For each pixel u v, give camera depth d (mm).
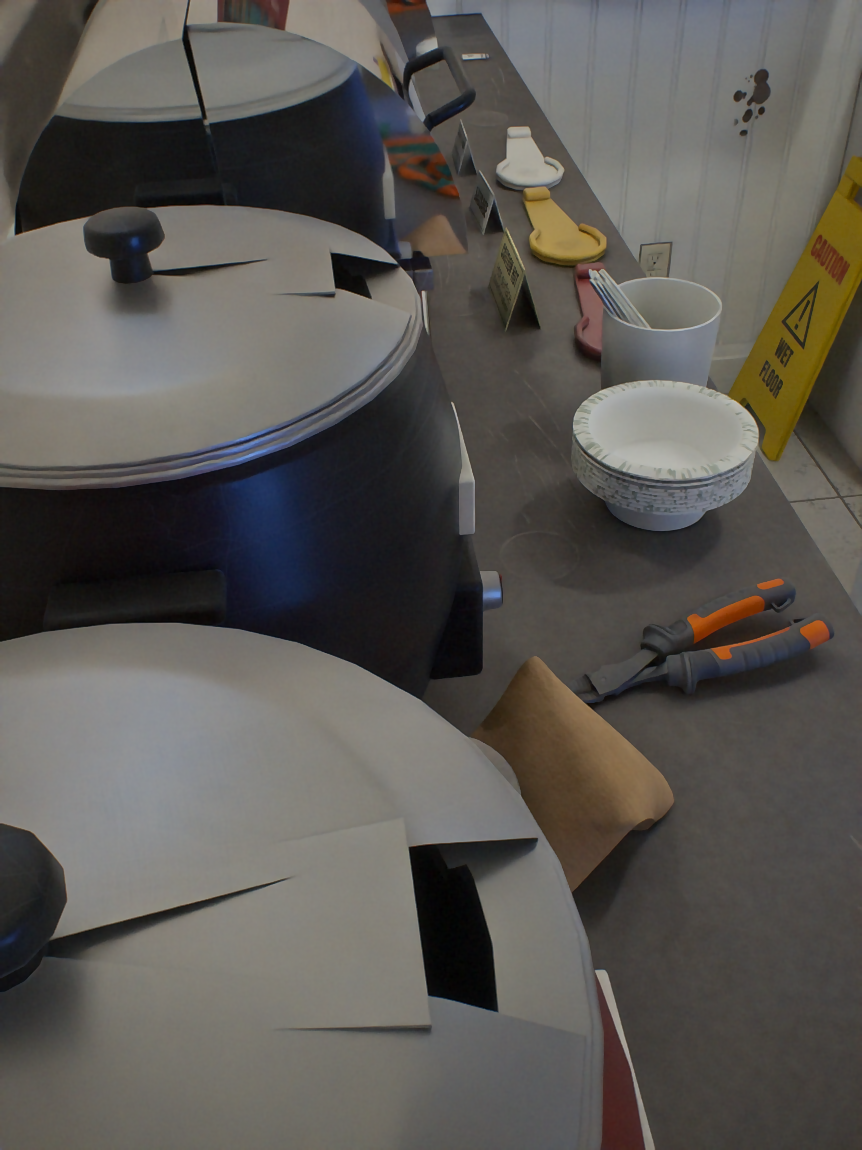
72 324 554
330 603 553
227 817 317
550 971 298
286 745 339
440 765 343
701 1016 589
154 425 500
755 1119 547
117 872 301
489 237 1366
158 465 492
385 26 976
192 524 507
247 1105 255
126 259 573
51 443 496
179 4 824
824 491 2464
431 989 421
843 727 739
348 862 304
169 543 508
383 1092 257
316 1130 251
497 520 926
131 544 505
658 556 882
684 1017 588
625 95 2309
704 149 2402
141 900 294
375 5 1012
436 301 1238
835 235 2396
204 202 819
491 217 1413
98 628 404
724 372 2756
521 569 876
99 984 275
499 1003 292
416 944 284
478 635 699
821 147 2428
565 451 1001
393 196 825
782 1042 576
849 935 622
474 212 1412
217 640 392
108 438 496
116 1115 252
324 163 804
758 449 2599
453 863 324
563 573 871
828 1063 567
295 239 630
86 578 511
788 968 608
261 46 750
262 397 515
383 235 843
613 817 627
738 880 651
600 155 2382
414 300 606
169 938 288
